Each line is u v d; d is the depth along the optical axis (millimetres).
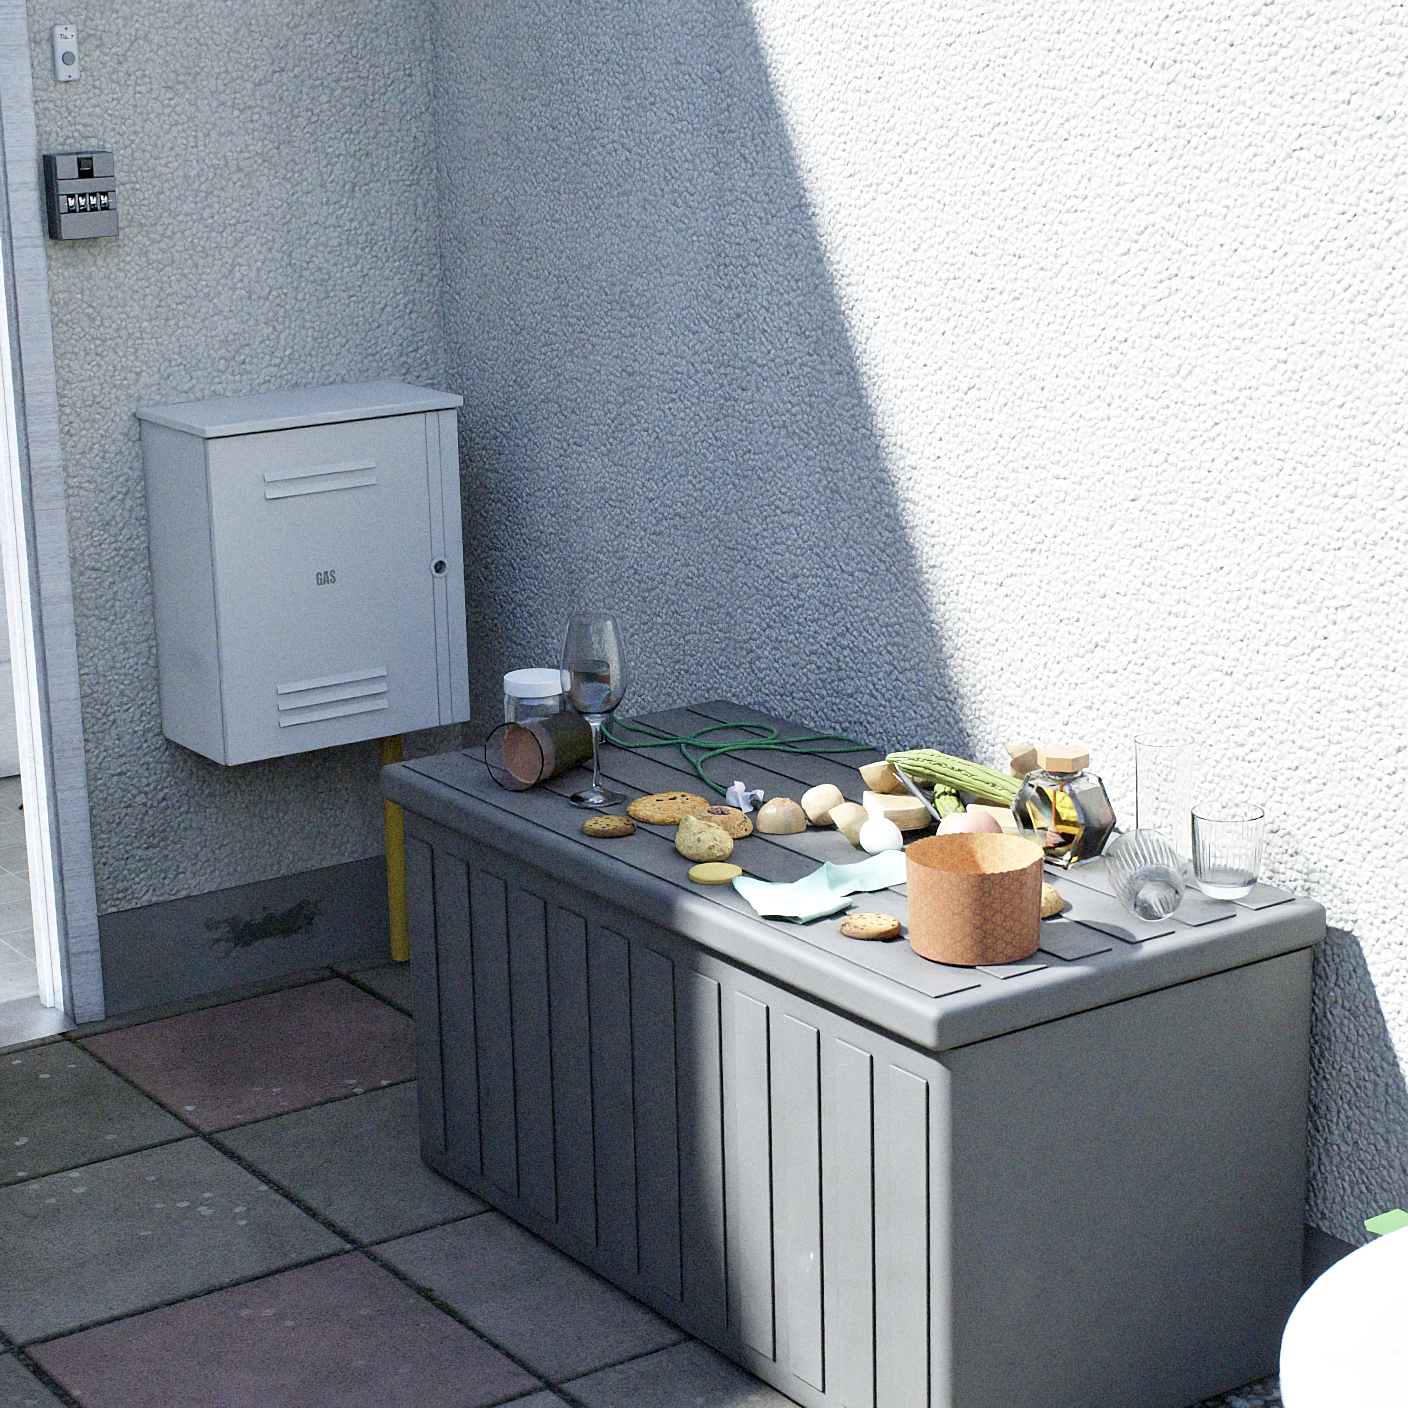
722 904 3297
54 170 4268
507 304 4546
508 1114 3780
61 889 4539
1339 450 3180
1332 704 3249
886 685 3910
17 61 4234
